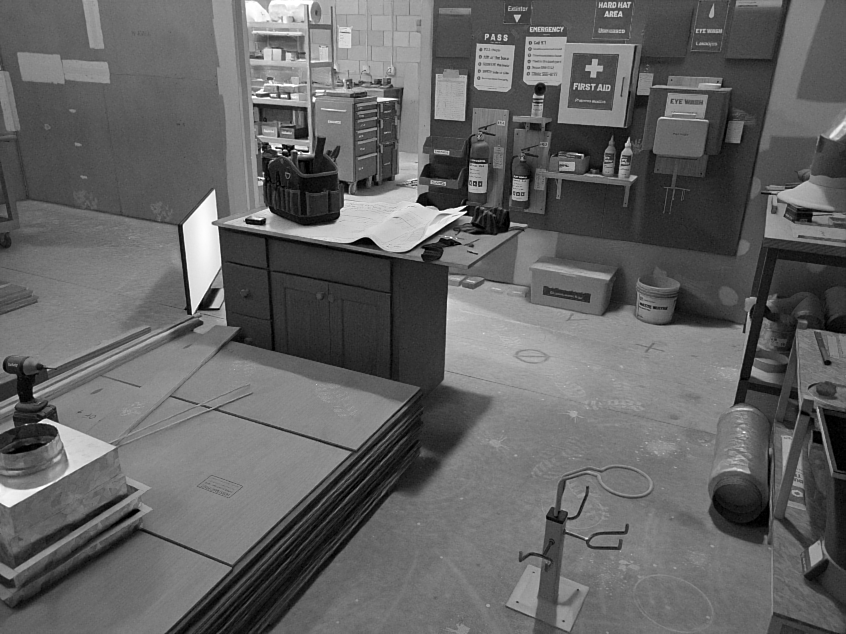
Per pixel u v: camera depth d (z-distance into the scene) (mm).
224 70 5252
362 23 10006
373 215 3184
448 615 2047
